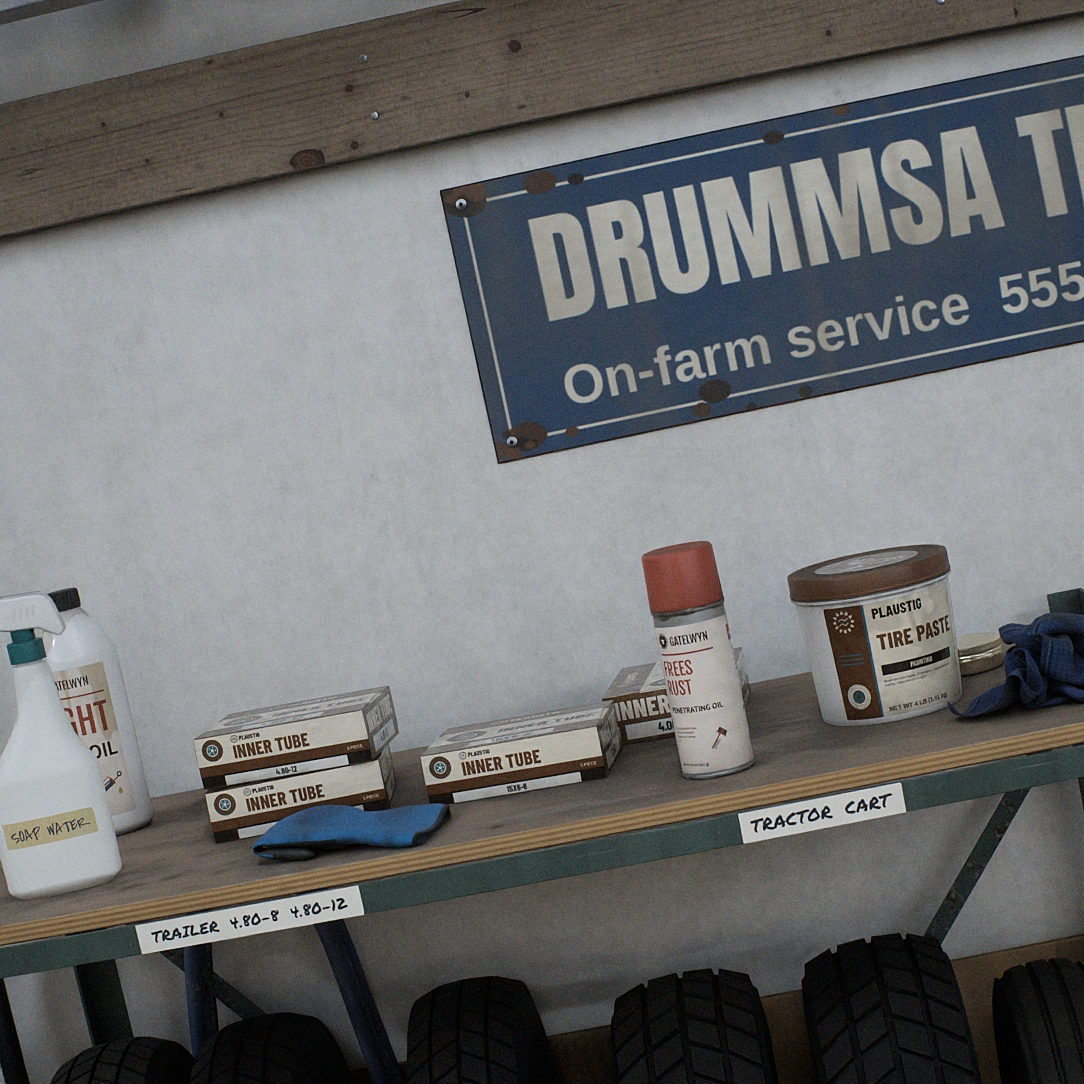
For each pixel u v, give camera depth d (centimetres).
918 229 250.6
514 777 217.1
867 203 250.5
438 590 257.8
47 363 256.9
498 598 257.6
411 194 253.0
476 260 253.1
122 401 257.0
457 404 255.4
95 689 234.2
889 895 259.4
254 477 257.3
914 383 252.8
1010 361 252.1
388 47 247.5
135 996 264.8
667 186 251.3
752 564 255.9
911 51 248.7
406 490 256.7
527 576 257.2
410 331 254.7
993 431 253.0
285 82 248.4
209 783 222.8
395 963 262.9
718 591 206.2
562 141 251.6
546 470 255.7
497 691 258.8
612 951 261.6
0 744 262.1
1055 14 243.9
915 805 198.4
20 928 204.0
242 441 256.9
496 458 255.8
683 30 245.9
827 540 255.2
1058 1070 215.0
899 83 249.2
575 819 201.2
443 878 201.0
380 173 252.9
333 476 256.9
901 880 259.2
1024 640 208.8
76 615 235.6
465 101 247.8
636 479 255.4
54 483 258.4
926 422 253.3
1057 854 258.0
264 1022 231.0
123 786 235.6
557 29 246.5
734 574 256.1
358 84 248.1
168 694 260.5
